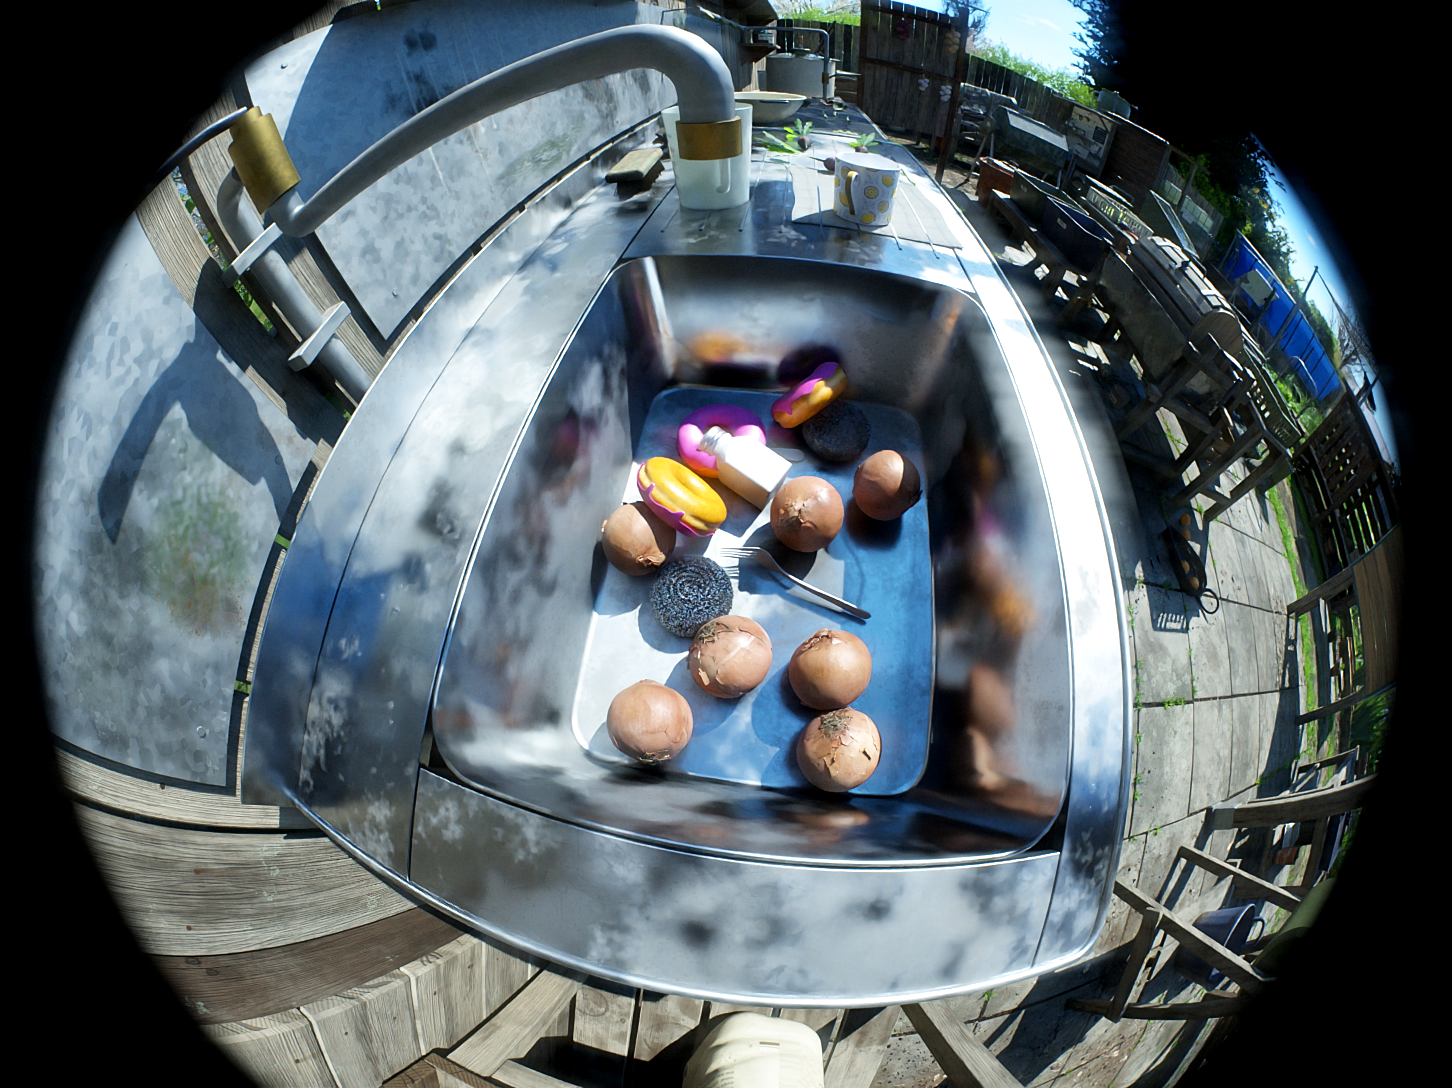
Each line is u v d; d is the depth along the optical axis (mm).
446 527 261
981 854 170
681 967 157
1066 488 245
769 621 425
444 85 158
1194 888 558
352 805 189
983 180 1752
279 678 188
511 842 185
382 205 196
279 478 197
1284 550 1002
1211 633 951
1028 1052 474
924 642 406
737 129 98
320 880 204
